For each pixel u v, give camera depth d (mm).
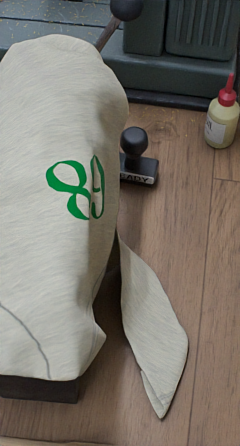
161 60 756
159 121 787
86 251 485
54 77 534
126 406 612
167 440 596
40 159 499
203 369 632
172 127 783
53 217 483
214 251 699
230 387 623
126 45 748
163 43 753
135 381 625
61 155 507
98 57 572
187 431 601
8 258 463
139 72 767
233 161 760
